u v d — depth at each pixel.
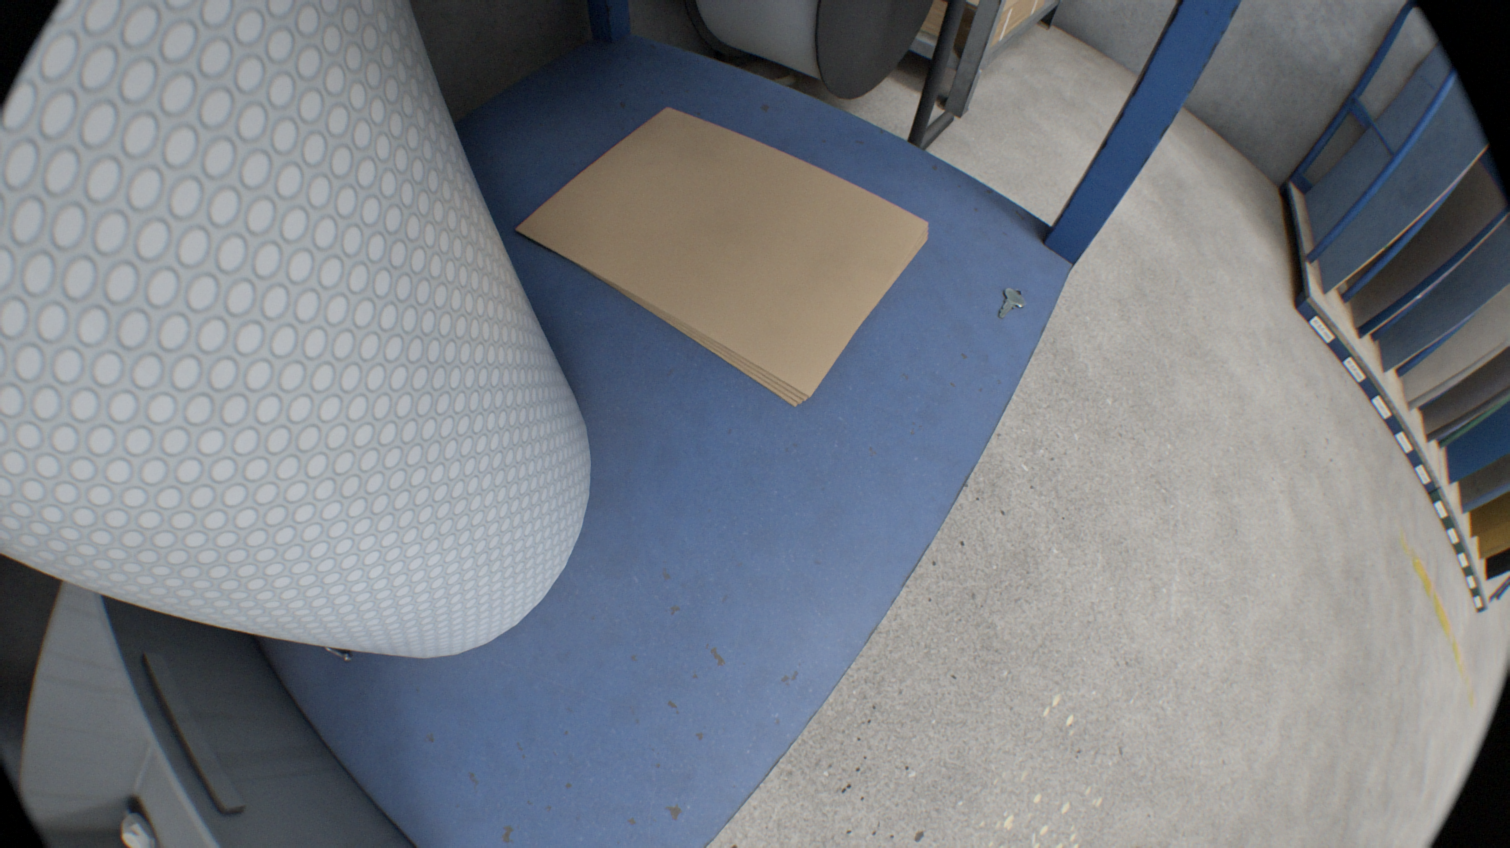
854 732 0.490
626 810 0.292
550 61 0.639
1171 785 0.442
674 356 0.416
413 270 0.141
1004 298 0.451
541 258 0.453
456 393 0.181
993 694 0.503
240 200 0.073
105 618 0.152
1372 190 0.495
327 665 0.312
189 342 0.074
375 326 0.130
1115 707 0.489
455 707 0.311
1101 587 0.547
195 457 0.086
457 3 0.458
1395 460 0.630
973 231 0.482
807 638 0.339
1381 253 0.612
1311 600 0.523
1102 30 1.052
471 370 0.189
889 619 0.535
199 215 0.064
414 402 0.158
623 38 0.616
